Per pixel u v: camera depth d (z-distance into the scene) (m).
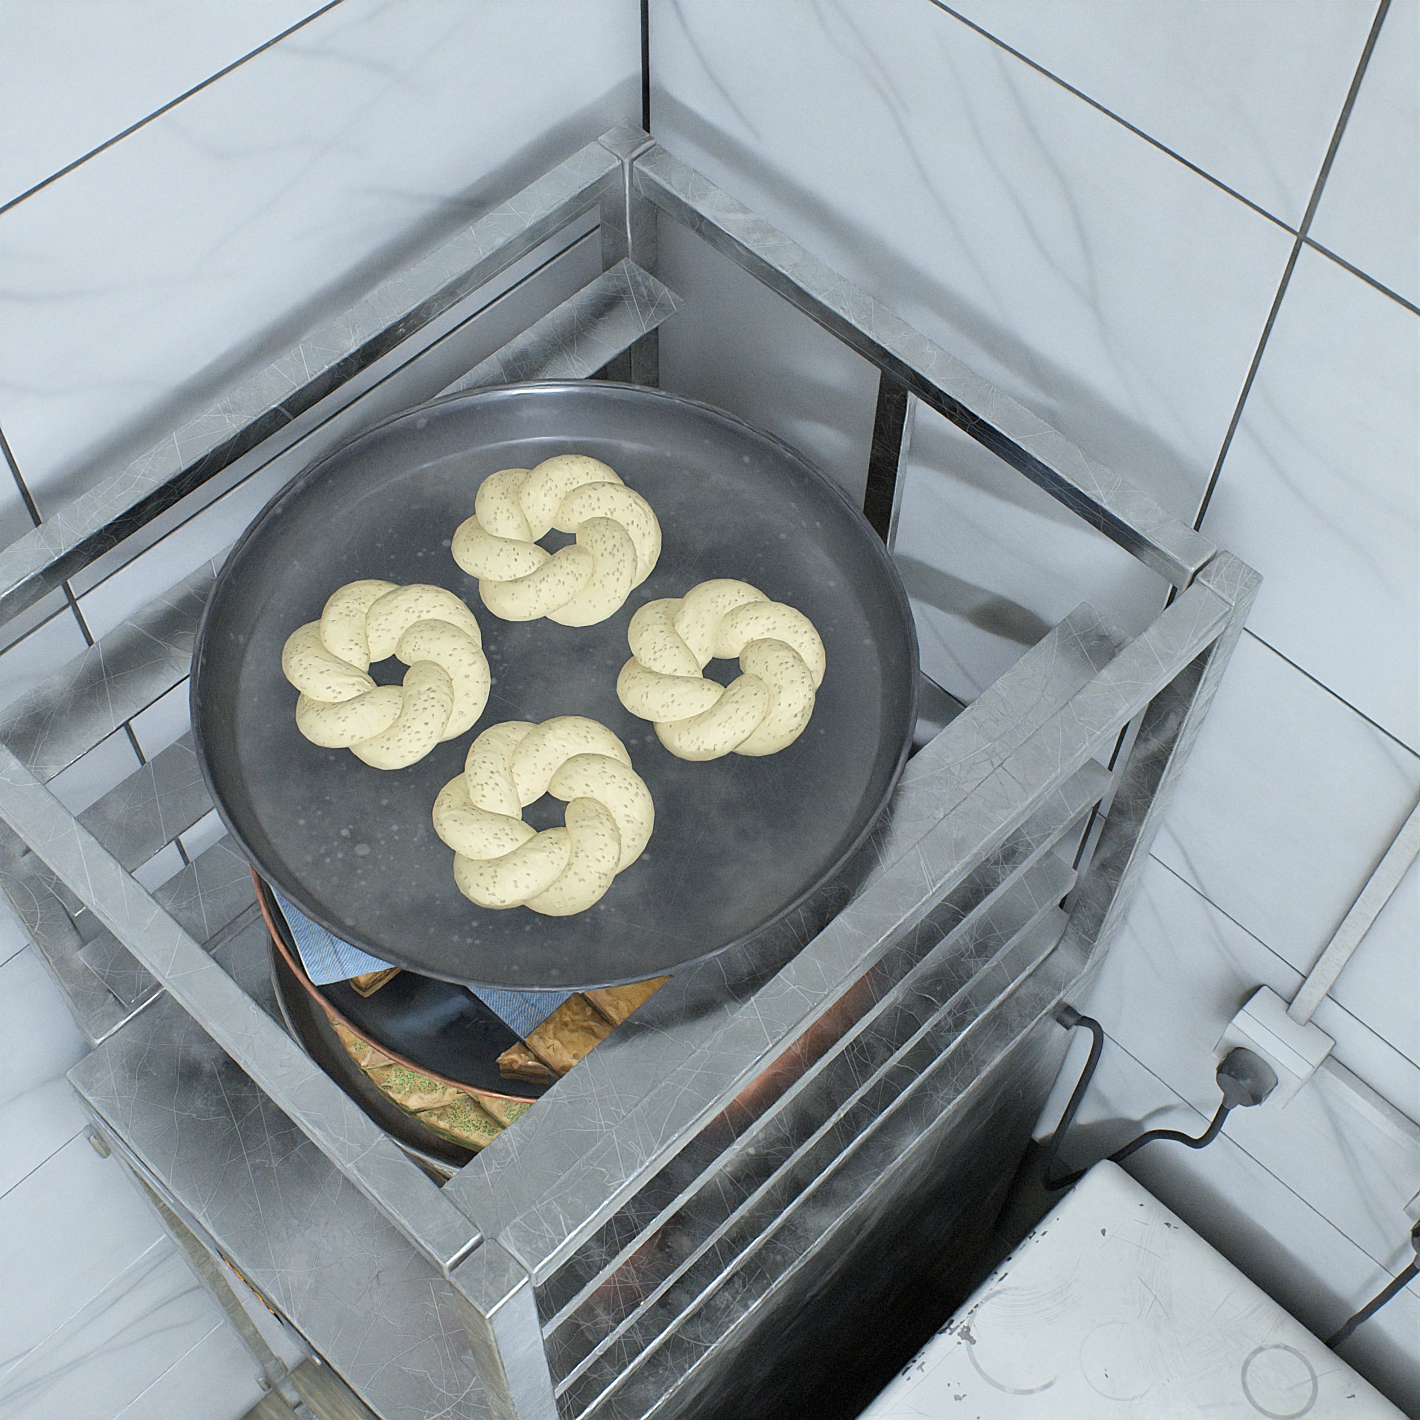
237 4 1.076
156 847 1.309
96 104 1.049
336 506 1.262
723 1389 1.550
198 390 1.247
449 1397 1.403
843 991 1.045
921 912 1.061
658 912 1.135
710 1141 1.216
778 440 1.252
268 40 1.108
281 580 1.241
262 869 1.102
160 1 1.037
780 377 1.497
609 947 1.124
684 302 1.359
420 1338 1.423
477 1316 0.958
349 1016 1.226
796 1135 1.364
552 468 1.231
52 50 1.007
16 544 1.158
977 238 1.235
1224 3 0.989
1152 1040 1.734
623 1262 1.200
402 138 1.239
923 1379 1.687
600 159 1.313
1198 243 1.104
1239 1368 1.695
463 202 1.321
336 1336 1.423
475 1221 1.048
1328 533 1.174
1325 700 1.273
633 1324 1.429
